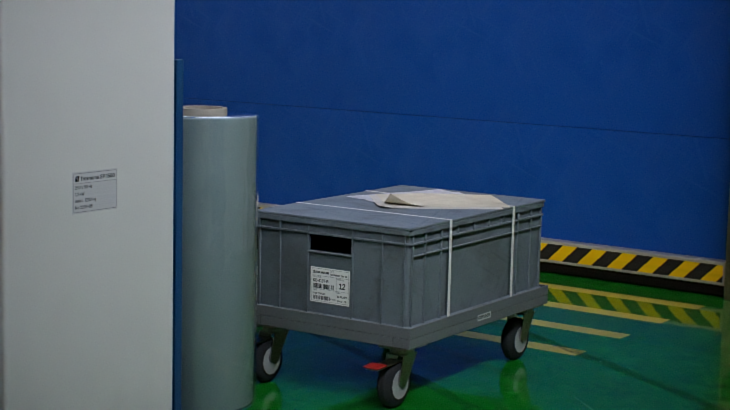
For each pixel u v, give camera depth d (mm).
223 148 2498
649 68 4503
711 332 3915
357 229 3135
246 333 2582
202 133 2484
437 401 3183
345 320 3162
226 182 2509
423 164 4995
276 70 5325
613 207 4607
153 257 2307
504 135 4806
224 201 2511
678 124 4466
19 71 2056
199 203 2499
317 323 3203
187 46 5556
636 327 3955
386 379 3085
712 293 4405
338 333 3175
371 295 3140
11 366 2095
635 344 3758
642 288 4499
